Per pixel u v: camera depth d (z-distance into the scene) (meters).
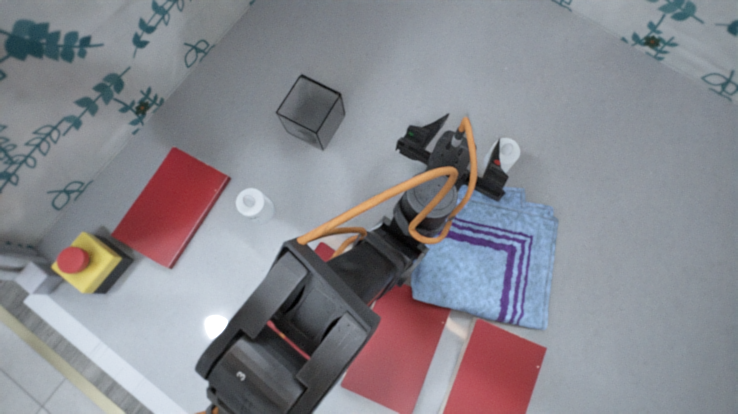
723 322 0.660
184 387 0.645
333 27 0.789
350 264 0.382
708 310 0.664
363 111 0.749
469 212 0.688
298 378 0.292
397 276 0.465
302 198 0.713
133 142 0.740
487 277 0.663
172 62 0.720
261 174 0.724
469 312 0.646
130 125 0.722
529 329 0.660
